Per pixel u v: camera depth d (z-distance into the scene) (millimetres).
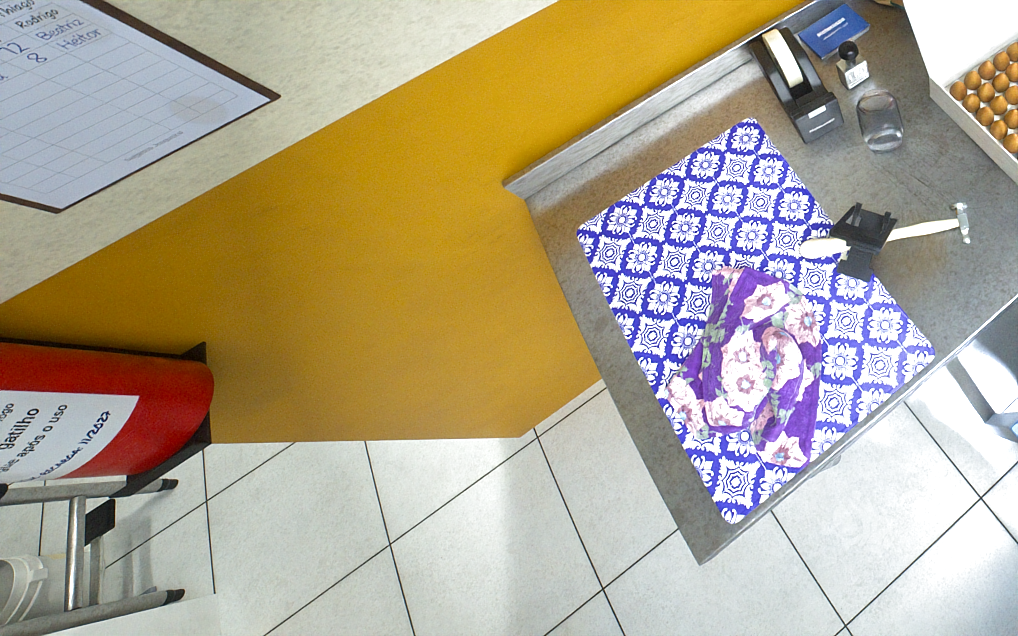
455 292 836
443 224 735
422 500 1211
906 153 849
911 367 680
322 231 607
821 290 729
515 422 1245
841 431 635
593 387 1393
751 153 836
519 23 630
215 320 573
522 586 1135
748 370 632
